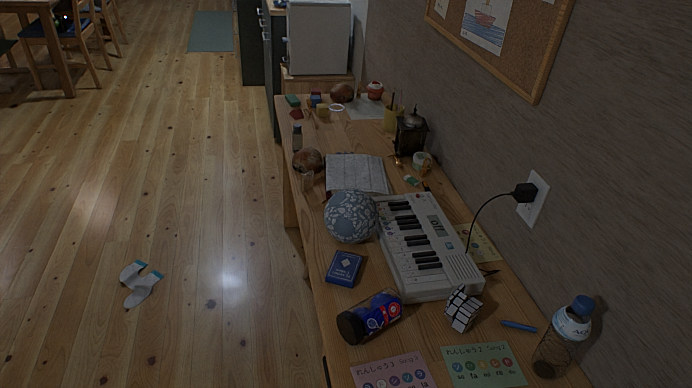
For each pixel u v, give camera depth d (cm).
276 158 275.9
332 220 105.0
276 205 237.6
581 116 82.6
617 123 74.7
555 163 90.7
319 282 100.8
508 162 107.2
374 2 201.8
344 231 104.3
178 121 306.0
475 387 82.2
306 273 193.6
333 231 106.1
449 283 97.0
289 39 231.4
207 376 156.1
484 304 98.9
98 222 217.1
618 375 78.3
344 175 132.8
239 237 215.4
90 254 199.4
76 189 237.0
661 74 66.0
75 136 280.9
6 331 164.6
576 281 87.1
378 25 198.5
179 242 209.7
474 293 99.6
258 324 175.4
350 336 85.9
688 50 61.7
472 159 124.3
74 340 163.8
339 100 178.0
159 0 562.5
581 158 83.4
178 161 265.6
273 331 173.2
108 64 365.8
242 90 354.9
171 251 204.5
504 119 107.5
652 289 70.3
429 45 146.8
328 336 89.3
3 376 150.5
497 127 110.7
